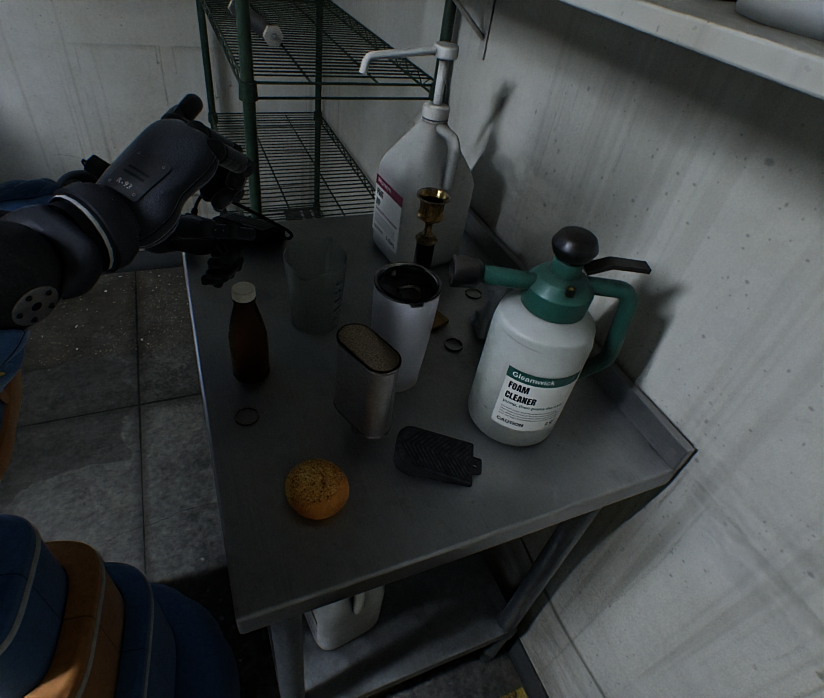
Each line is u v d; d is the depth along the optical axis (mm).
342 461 656
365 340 608
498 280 583
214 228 694
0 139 1813
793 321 557
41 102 1789
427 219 744
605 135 761
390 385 594
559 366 603
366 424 636
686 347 690
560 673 1118
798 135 523
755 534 638
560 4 800
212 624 1165
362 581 551
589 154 797
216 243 737
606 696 977
